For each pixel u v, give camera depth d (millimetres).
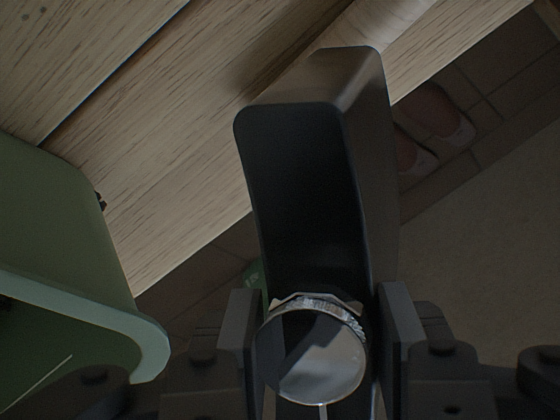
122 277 307
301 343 142
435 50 341
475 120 1565
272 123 145
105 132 333
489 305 1446
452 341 126
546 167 1480
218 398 104
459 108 1525
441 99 1437
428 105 1433
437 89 1439
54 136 330
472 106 1531
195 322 1915
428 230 1615
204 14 298
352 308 145
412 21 294
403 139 1501
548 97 1533
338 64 192
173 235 400
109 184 359
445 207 1609
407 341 134
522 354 122
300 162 146
